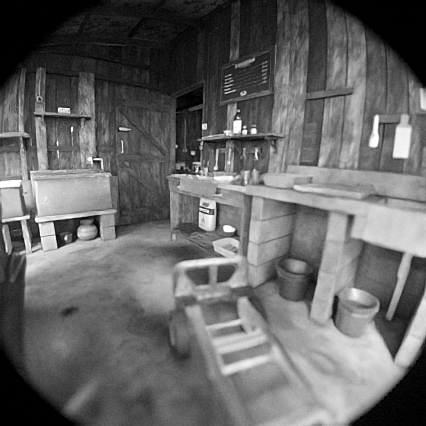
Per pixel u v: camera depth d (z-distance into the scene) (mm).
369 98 1356
